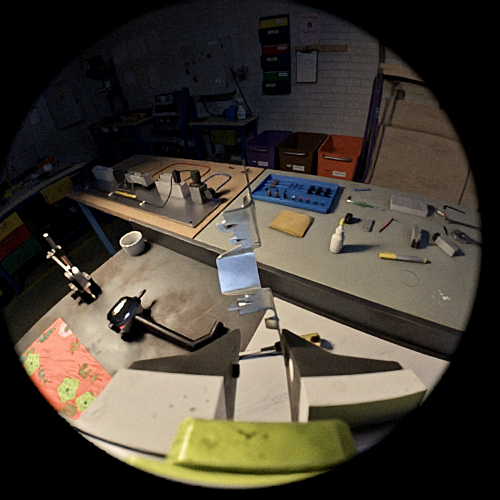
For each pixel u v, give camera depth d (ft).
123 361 1.529
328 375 0.220
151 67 9.788
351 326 1.537
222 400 0.209
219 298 1.871
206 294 1.918
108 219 8.574
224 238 2.573
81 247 7.657
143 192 3.708
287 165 7.377
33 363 1.512
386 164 6.552
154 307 1.875
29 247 6.297
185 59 7.955
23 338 1.707
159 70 9.699
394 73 4.696
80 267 6.821
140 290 2.038
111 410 0.172
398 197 2.676
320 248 2.264
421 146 5.731
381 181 6.888
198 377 0.220
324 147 7.159
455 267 1.824
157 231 2.309
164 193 3.528
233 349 0.307
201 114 10.186
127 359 1.539
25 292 6.196
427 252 2.022
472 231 2.128
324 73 6.627
